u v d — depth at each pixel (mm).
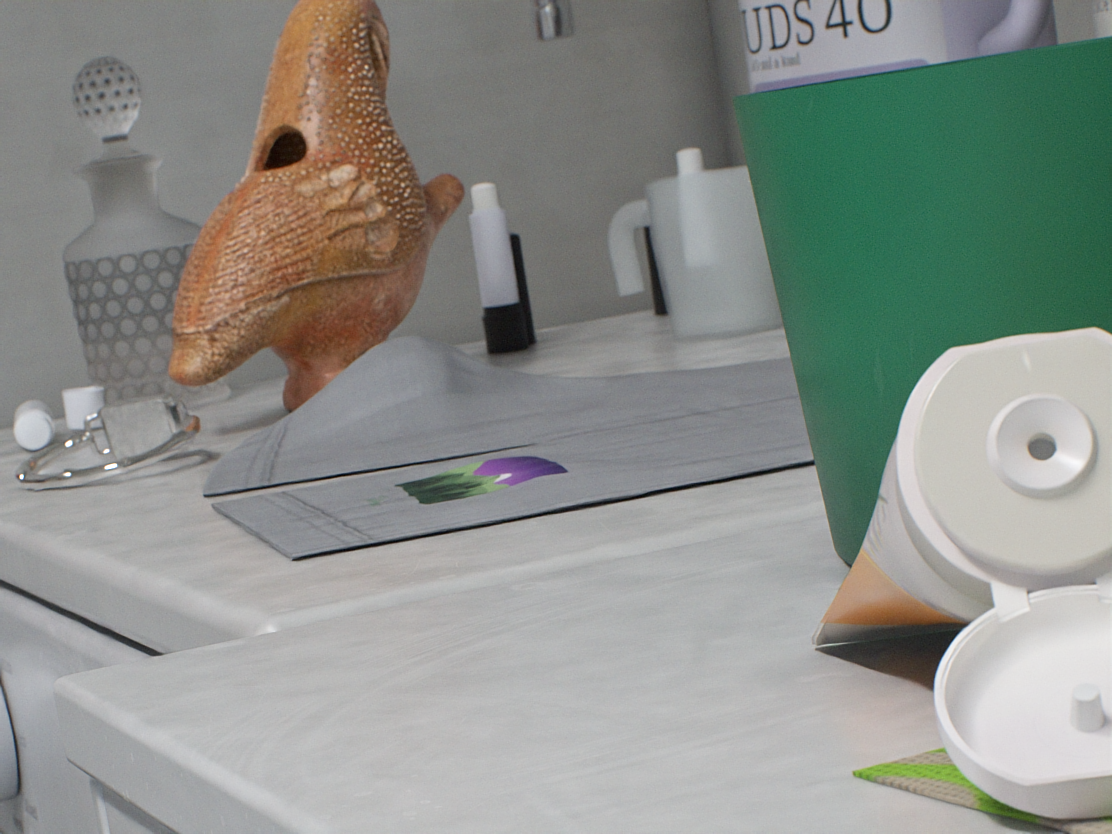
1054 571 405
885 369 569
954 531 405
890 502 430
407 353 1025
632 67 2061
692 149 1340
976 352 409
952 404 408
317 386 1148
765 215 593
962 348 414
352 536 760
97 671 628
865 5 1252
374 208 1134
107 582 801
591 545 696
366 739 513
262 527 807
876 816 406
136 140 1948
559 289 2063
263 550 778
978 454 407
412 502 811
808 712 479
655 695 511
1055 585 406
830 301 576
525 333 1302
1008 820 394
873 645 525
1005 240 547
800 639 541
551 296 2062
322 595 684
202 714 560
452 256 2033
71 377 1953
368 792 471
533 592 641
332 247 1115
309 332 1129
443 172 2023
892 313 564
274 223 1109
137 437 1056
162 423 1049
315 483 914
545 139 2046
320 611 668
